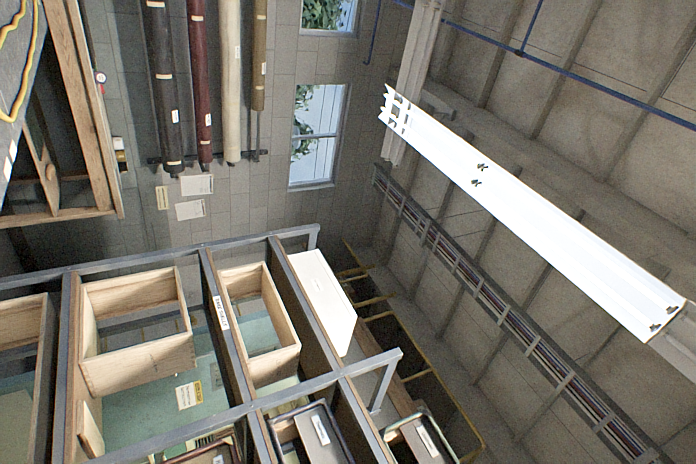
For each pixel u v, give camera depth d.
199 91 3.003
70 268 1.860
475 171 2.568
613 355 2.787
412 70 2.972
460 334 4.217
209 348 2.718
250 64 3.367
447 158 2.741
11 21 0.866
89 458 1.478
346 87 4.000
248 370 1.606
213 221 4.148
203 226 4.128
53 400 1.606
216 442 1.417
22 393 2.223
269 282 2.023
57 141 3.052
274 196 4.317
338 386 1.643
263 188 4.188
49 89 2.834
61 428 1.330
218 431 6.467
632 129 2.393
